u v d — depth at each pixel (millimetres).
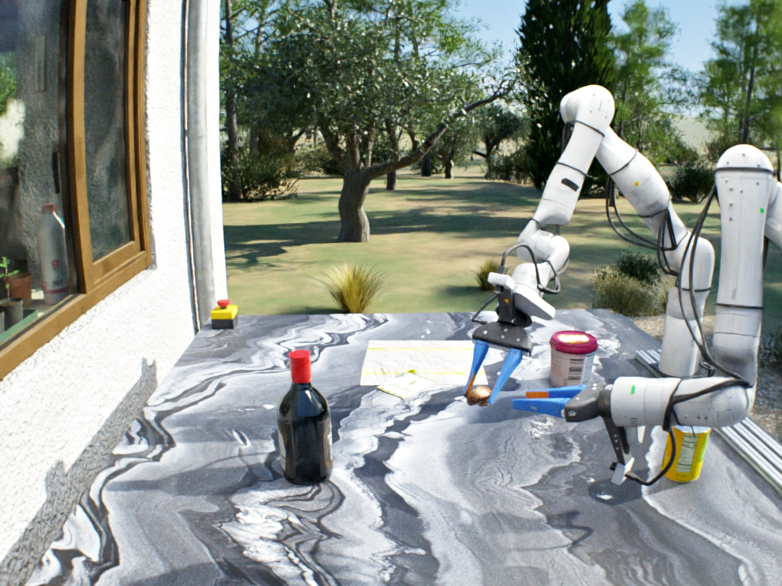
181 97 2086
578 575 731
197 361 1478
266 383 1361
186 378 1372
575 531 830
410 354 1549
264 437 1115
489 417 1207
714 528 795
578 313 1888
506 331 1076
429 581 735
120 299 1548
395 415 1218
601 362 1484
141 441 1068
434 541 821
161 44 1800
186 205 2217
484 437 1126
